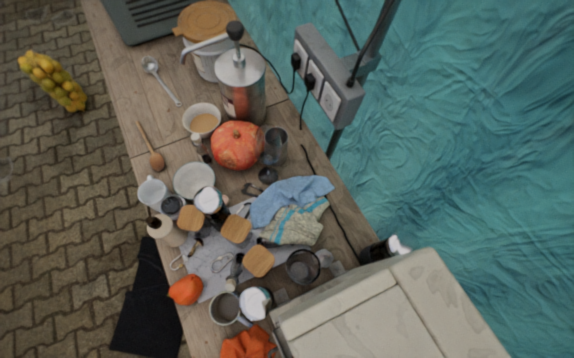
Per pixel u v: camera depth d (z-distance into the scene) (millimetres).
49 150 1776
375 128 930
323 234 733
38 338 1357
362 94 643
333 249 717
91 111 1896
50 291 1445
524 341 739
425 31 611
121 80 944
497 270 726
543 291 621
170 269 699
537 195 534
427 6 585
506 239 662
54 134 1828
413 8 618
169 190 743
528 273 645
